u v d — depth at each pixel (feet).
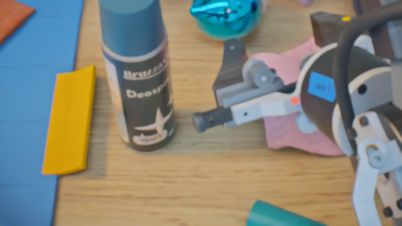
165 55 1.563
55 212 1.686
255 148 1.807
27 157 1.776
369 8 1.001
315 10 2.137
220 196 1.714
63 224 1.663
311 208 1.687
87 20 2.121
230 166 1.772
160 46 1.528
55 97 1.904
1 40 2.041
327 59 1.320
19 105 1.889
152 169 1.768
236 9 1.912
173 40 2.062
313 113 1.306
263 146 1.811
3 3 2.138
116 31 1.455
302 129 1.402
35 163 1.764
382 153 1.007
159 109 1.667
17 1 2.151
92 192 1.724
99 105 1.906
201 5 1.903
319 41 1.698
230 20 1.913
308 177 1.746
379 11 0.946
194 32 2.082
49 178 1.734
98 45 2.052
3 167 1.756
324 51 1.351
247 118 1.371
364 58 1.275
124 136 1.764
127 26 1.438
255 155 1.793
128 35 1.457
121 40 1.470
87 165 1.777
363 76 1.208
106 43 1.511
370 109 1.100
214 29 1.929
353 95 1.198
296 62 1.952
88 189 1.730
